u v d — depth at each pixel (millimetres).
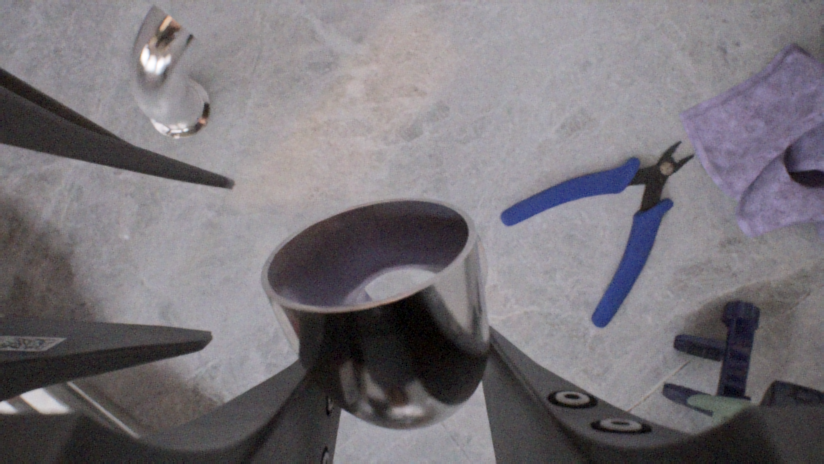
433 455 420
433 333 79
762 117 408
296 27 422
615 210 422
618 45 423
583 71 423
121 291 419
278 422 83
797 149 398
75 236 419
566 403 87
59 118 106
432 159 422
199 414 419
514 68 423
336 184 421
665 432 71
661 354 422
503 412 118
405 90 422
